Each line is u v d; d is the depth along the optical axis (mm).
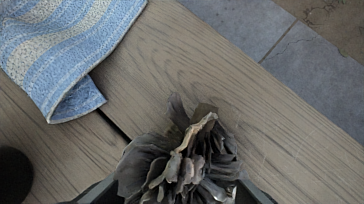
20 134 166
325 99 981
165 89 174
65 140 165
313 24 1068
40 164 161
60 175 159
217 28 1063
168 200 71
